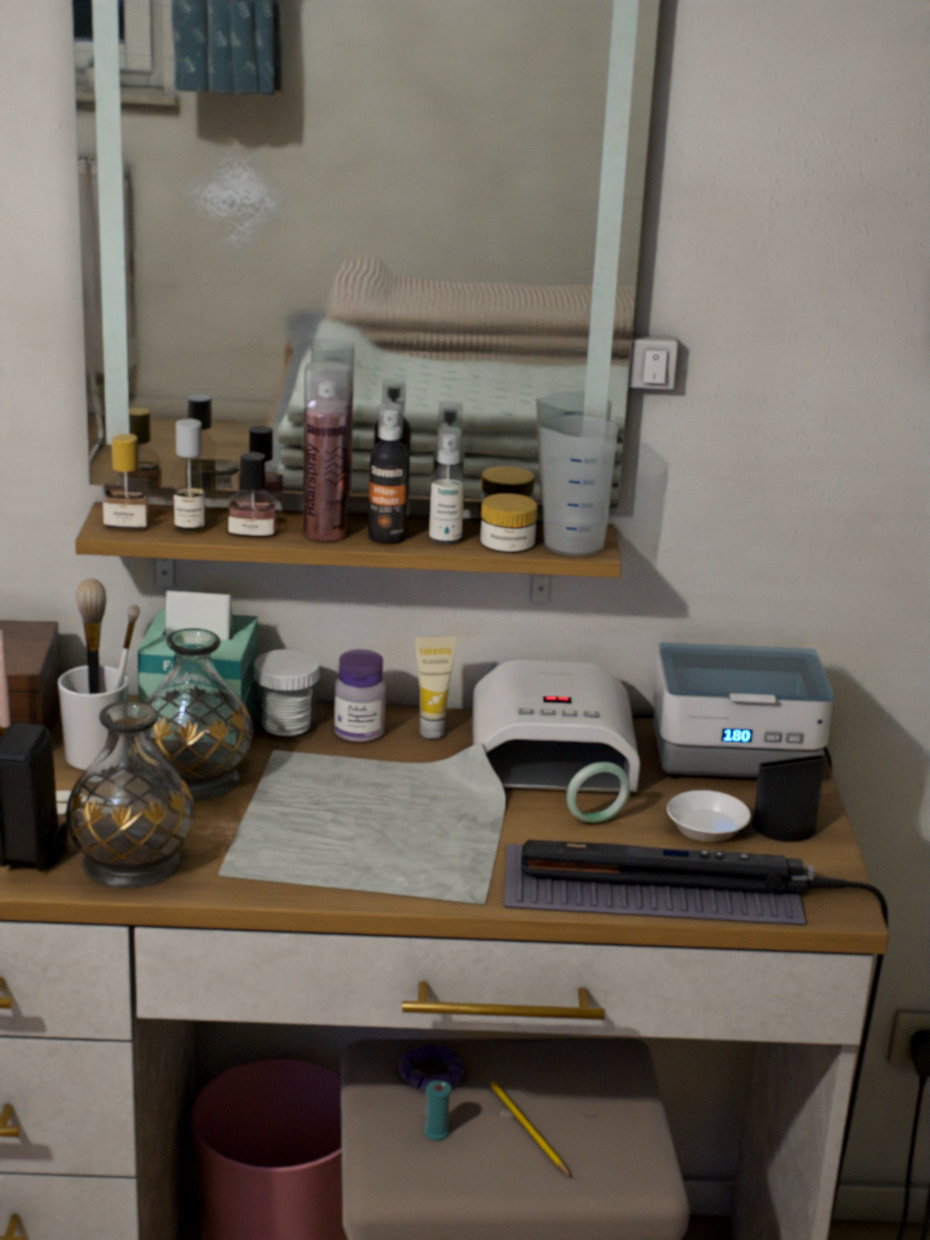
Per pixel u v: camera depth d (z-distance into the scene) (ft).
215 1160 7.578
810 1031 6.424
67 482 7.259
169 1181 7.543
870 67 6.643
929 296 6.971
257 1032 8.284
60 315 6.996
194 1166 8.529
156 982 6.342
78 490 7.272
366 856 6.541
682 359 7.066
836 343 7.042
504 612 7.479
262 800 6.854
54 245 6.892
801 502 7.295
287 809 6.804
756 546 7.368
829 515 7.317
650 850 6.427
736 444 7.200
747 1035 6.431
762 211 6.845
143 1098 6.721
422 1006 6.214
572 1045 7.284
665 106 6.696
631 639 7.527
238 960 6.307
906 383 7.105
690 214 6.849
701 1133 8.507
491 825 6.770
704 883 6.405
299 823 6.716
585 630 7.511
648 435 7.186
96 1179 6.675
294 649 7.543
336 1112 8.100
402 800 6.901
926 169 6.785
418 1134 6.773
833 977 6.337
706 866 6.380
